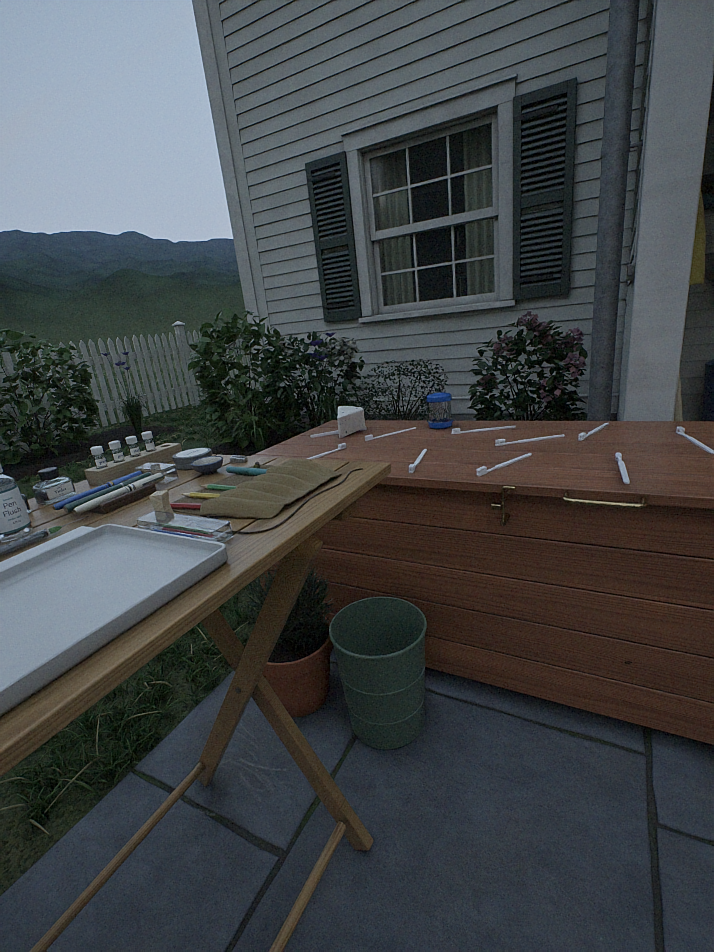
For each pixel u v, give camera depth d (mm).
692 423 1151
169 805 880
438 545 1045
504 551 974
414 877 790
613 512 846
